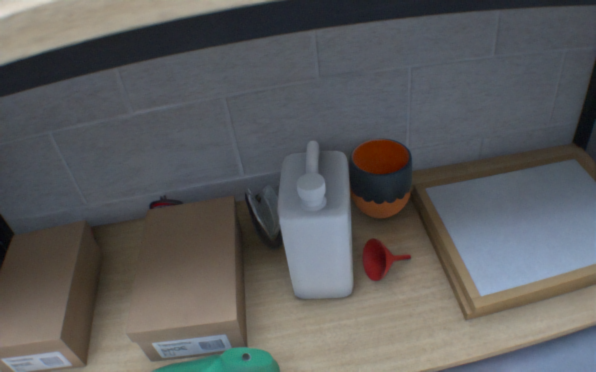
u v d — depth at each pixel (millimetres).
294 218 751
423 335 812
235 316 756
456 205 996
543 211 946
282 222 763
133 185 1112
